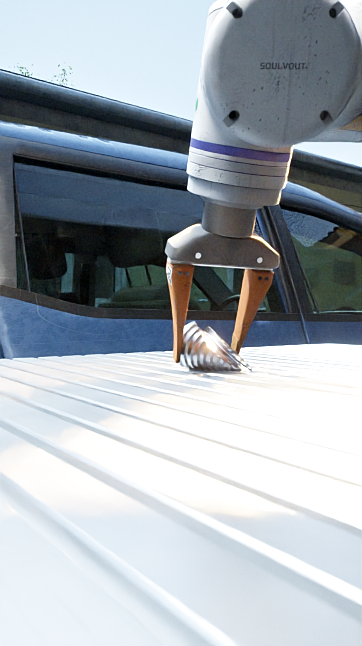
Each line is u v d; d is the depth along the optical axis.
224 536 0.165
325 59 0.331
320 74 0.334
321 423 0.325
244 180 0.490
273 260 0.561
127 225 1.586
